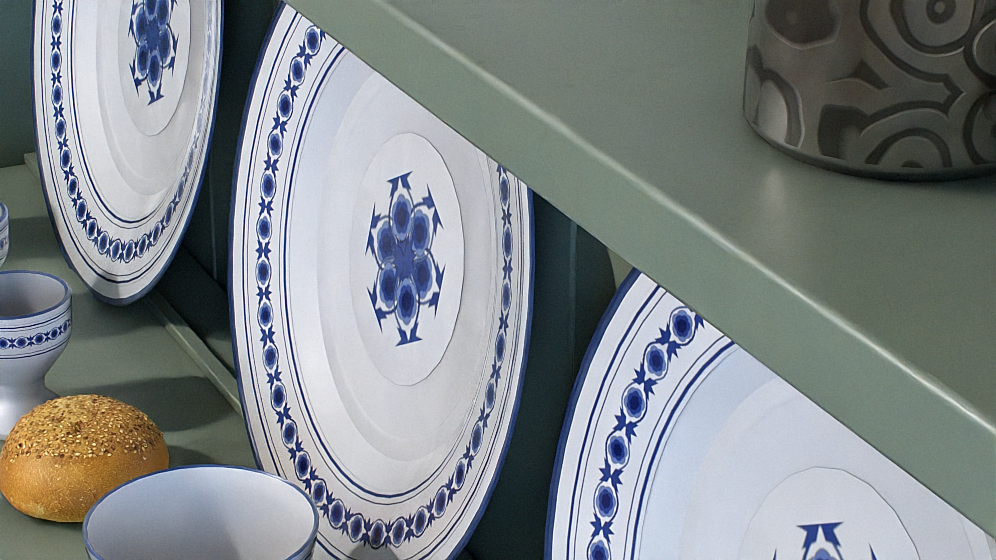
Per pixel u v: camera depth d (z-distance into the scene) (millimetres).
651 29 495
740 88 463
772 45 425
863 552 691
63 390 1117
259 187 1037
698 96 459
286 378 1018
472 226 899
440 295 921
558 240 865
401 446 947
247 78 1135
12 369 1057
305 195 1017
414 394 940
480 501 855
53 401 1034
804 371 382
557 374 886
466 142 904
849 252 393
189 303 1204
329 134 1002
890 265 389
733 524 749
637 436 774
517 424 927
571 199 445
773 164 428
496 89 466
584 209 441
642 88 463
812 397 381
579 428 797
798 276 384
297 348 1016
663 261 418
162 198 1157
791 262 389
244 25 1126
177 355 1151
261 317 1036
